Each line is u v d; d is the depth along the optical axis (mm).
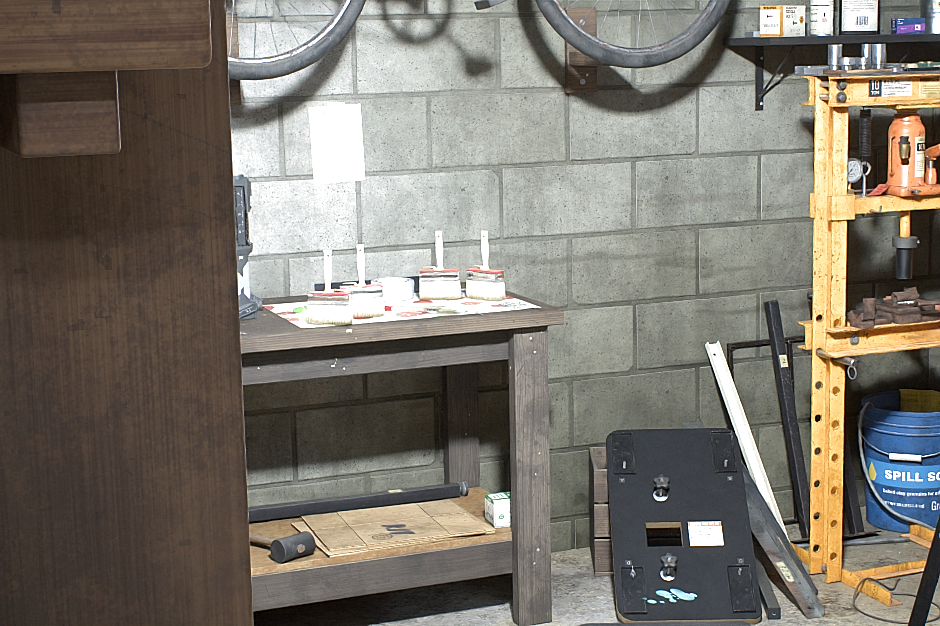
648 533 4491
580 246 4628
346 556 3978
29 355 356
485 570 4121
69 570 366
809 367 4967
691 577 4192
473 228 4501
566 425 4691
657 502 4356
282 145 4278
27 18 277
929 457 4776
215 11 361
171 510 373
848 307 4988
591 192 4618
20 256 353
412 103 4387
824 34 4670
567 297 4637
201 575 378
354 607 4311
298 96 4275
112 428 365
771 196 4834
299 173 4299
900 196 4315
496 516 4167
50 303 357
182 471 373
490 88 4463
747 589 4160
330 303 3855
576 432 4707
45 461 361
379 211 4395
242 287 3961
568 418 4691
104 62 283
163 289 365
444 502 4355
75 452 363
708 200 4759
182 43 287
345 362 3907
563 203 4591
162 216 363
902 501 4816
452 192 4464
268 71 3856
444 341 3993
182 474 373
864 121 4278
